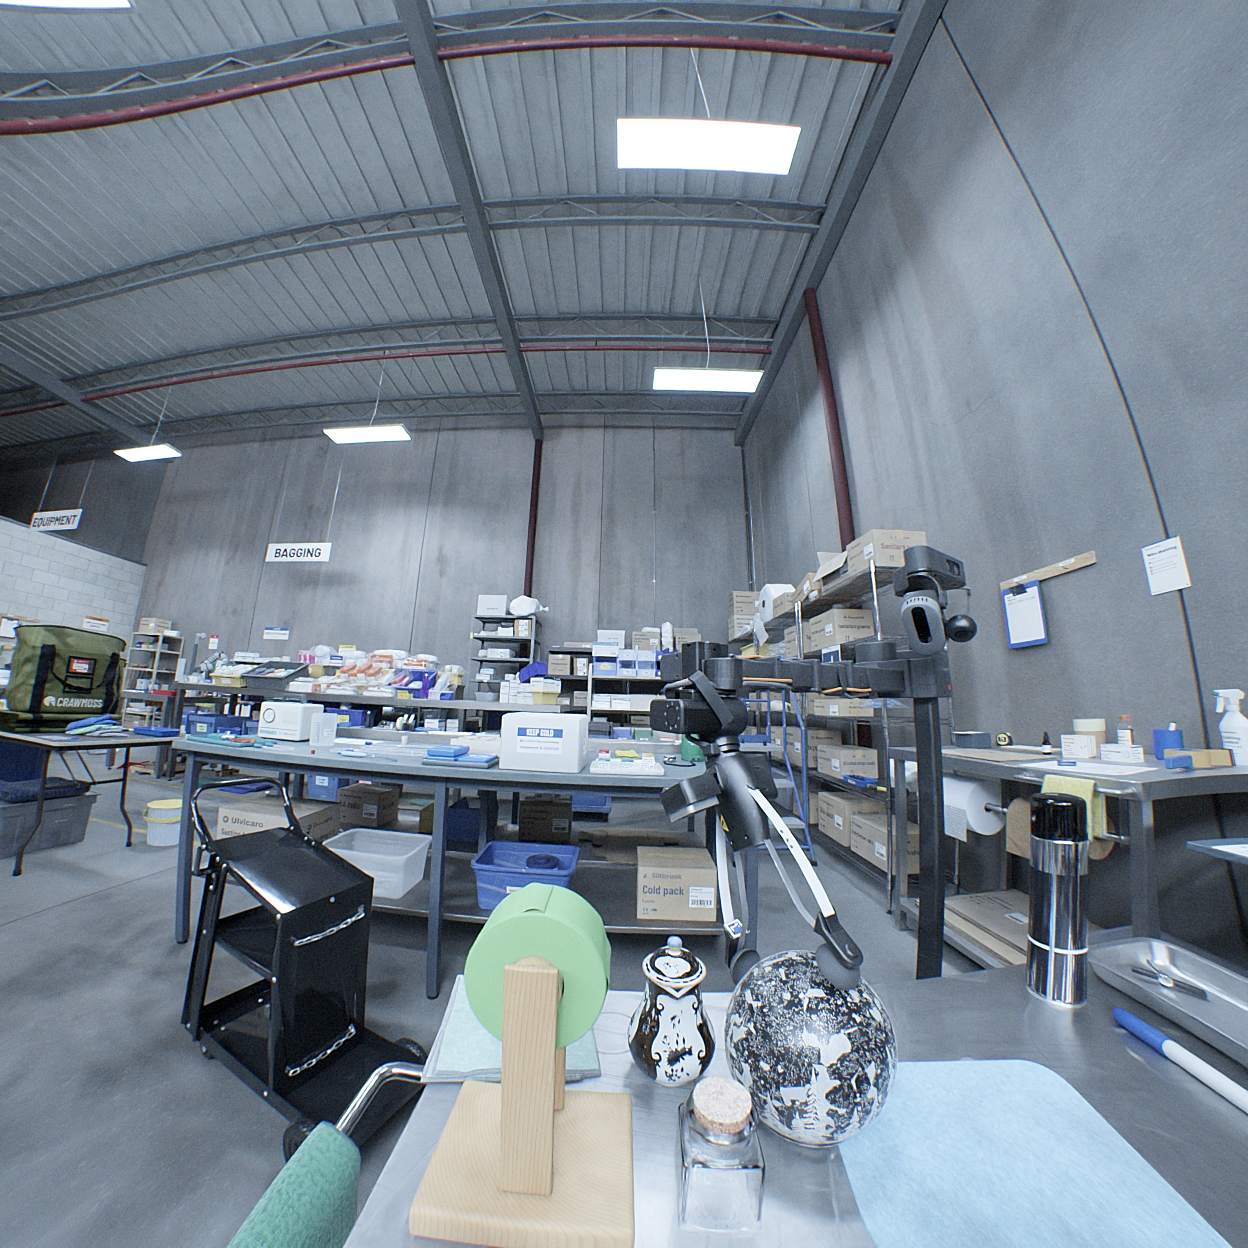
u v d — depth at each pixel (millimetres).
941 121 2040
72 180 3171
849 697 687
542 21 2438
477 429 7297
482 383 6652
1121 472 1362
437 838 1445
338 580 6837
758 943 1755
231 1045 889
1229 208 986
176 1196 610
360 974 1013
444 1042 360
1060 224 1465
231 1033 929
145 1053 874
